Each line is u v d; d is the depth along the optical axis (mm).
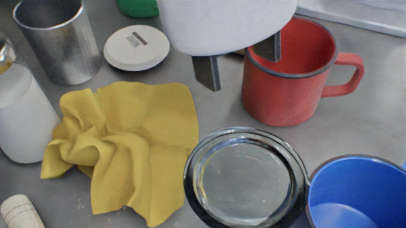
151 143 370
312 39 380
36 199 348
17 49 478
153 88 421
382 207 302
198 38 163
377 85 424
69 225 332
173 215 334
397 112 399
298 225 276
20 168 369
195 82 435
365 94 416
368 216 324
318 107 406
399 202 282
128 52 438
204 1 152
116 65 438
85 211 339
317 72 325
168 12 161
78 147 310
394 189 280
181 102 406
